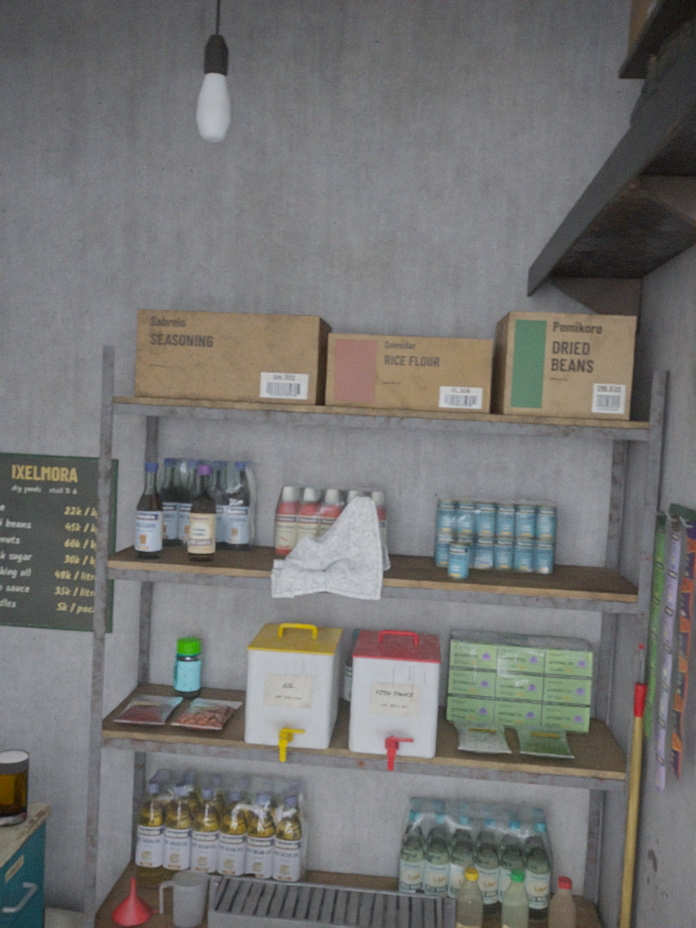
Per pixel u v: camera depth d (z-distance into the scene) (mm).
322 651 2130
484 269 2445
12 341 2574
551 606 2078
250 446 2528
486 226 2438
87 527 2571
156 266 2526
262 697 2141
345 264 2478
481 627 2496
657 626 1883
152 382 2180
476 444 2471
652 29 1614
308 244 2484
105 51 2507
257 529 2538
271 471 2526
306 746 2138
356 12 2440
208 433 2537
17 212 2554
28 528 2587
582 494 2452
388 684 2111
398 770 2130
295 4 2454
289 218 2485
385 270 2469
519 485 2466
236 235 2501
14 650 2622
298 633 2293
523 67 2408
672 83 1033
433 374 2113
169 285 2525
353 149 2460
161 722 2207
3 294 2570
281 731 2089
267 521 2535
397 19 2432
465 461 2476
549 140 2412
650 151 1121
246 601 2552
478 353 2097
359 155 2459
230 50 2476
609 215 1682
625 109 2390
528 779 2103
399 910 2064
